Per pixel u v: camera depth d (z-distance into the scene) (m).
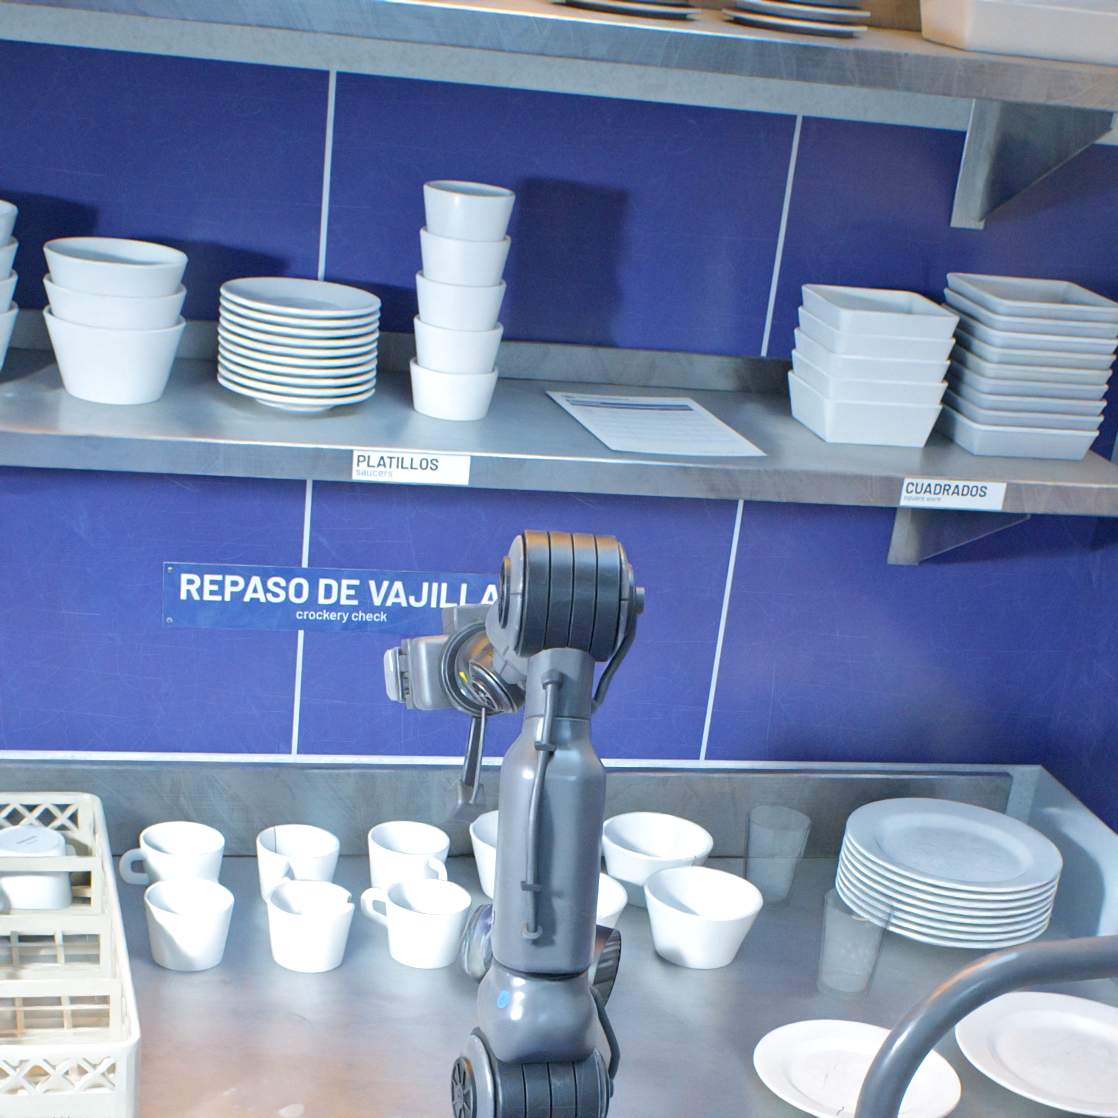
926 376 1.982
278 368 1.837
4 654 2.121
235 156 1.949
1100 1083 2.005
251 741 2.225
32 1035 1.849
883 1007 2.109
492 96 1.975
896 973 2.179
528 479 1.845
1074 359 1.987
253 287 1.899
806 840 2.401
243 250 1.990
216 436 1.778
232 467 1.782
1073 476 1.989
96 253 1.857
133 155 1.929
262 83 1.925
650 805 2.334
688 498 2.206
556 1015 1.271
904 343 1.959
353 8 1.636
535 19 1.669
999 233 2.147
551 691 1.223
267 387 1.845
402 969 2.068
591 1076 1.299
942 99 2.071
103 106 1.904
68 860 1.997
